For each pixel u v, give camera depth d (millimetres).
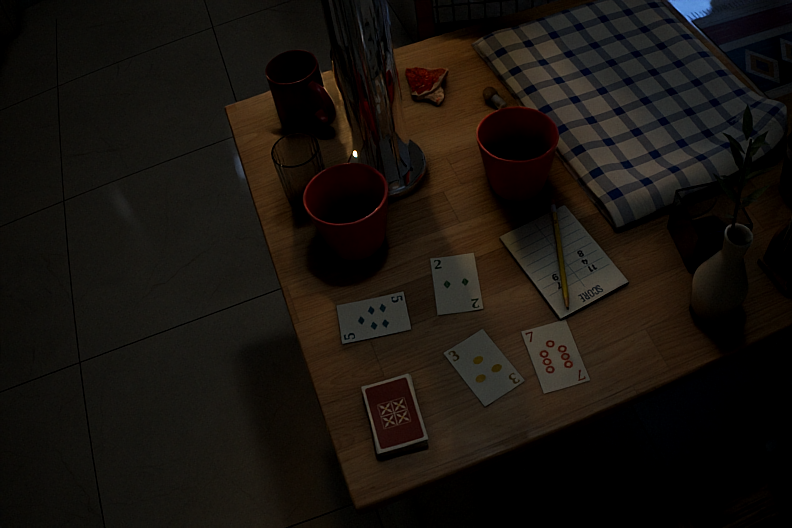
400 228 1057
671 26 1212
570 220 1022
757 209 1001
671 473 1102
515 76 1183
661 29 1211
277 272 1041
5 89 2636
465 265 1008
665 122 1096
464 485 1600
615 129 1099
